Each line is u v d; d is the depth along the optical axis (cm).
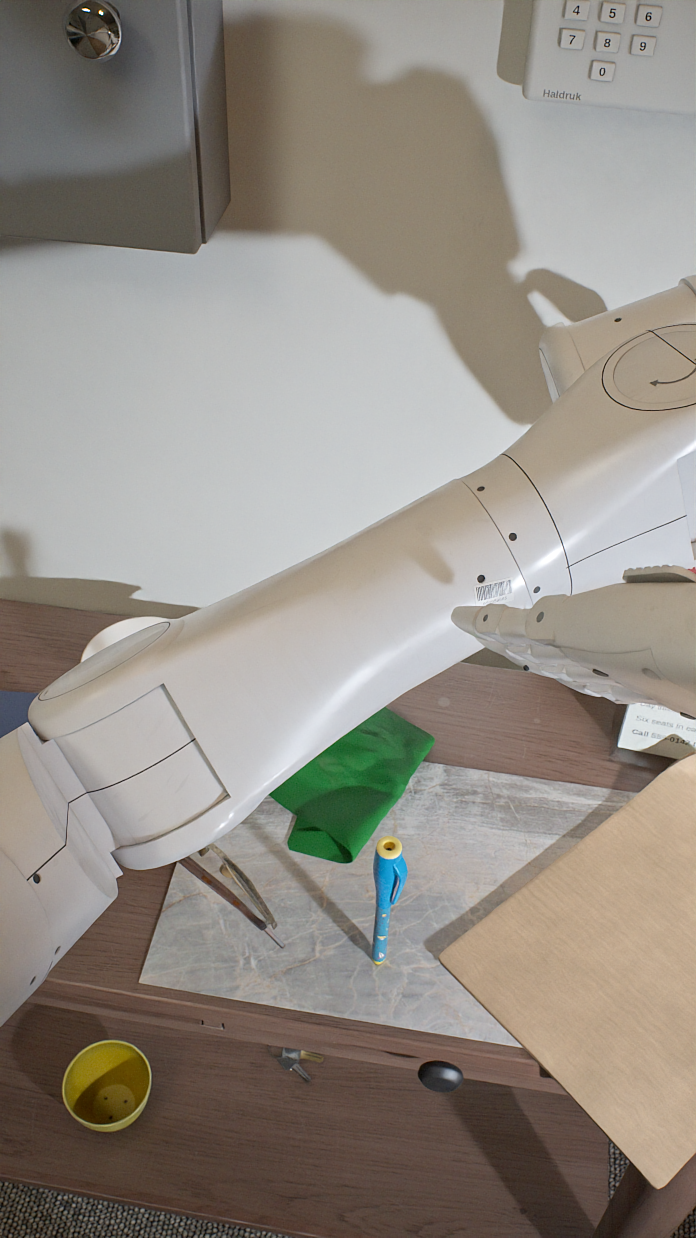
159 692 49.5
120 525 102.9
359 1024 77.7
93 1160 127.4
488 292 81.1
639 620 32.8
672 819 90.3
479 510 51.8
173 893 84.6
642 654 32.7
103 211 71.8
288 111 74.4
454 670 102.2
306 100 73.7
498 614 40.3
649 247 76.8
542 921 83.4
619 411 51.6
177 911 83.5
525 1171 128.1
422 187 76.5
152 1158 127.8
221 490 98.1
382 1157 128.7
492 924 83.1
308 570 52.4
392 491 95.2
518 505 51.7
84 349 90.2
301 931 82.7
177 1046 137.4
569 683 45.7
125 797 49.9
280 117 74.7
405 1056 87.0
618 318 58.4
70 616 105.6
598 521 51.6
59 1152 127.9
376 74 71.8
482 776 93.5
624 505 51.3
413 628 51.2
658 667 32.4
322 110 74.0
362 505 96.7
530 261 79.0
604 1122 73.4
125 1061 132.0
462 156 74.6
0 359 92.2
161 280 84.7
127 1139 129.2
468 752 95.4
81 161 69.7
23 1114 130.8
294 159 76.6
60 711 49.0
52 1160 127.2
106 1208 142.1
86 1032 138.3
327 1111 132.3
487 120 72.7
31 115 68.1
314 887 85.4
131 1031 138.6
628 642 33.1
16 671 100.4
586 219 76.2
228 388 90.6
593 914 84.0
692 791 91.7
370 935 82.6
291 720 50.6
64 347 90.3
